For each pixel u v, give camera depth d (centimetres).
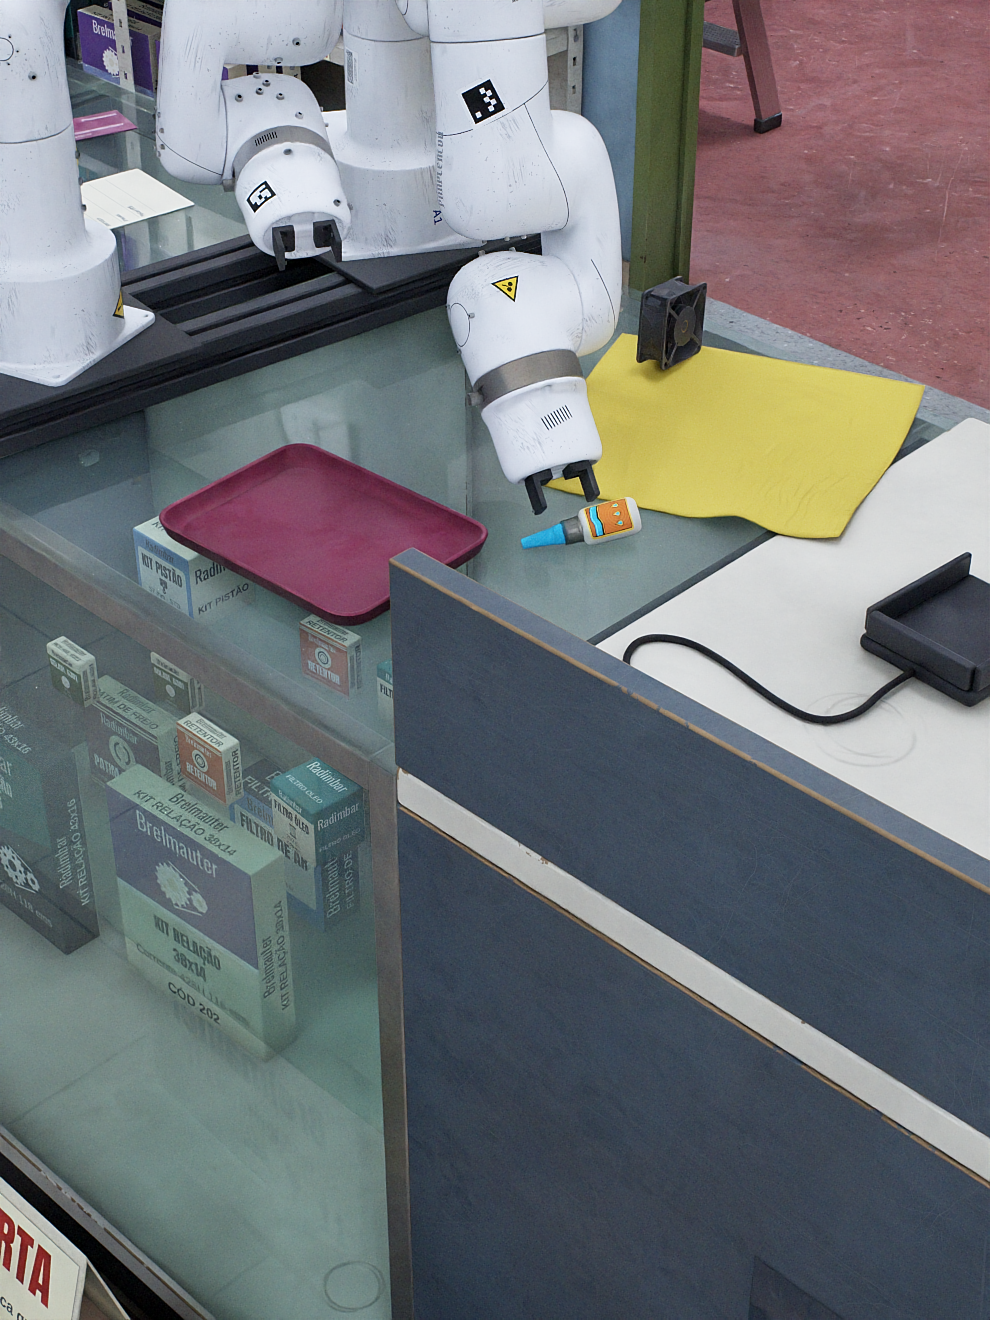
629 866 120.3
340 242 153.2
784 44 501.9
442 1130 148.2
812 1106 117.7
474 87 146.0
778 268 404.8
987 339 381.5
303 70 428.4
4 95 154.1
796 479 160.4
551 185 149.3
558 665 117.2
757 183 436.9
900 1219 116.3
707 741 111.1
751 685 139.4
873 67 489.9
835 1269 122.5
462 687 124.5
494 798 126.9
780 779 108.3
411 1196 155.5
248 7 152.0
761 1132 122.0
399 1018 145.9
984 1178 110.2
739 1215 127.0
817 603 147.5
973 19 515.8
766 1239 126.1
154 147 160.5
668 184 380.9
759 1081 120.1
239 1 151.7
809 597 148.1
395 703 130.1
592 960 126.7
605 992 127.2
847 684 139.9
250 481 159.4
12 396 161.6
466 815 129.8
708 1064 122.9
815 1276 124.2
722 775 111.3
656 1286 136.9
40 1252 156.4
